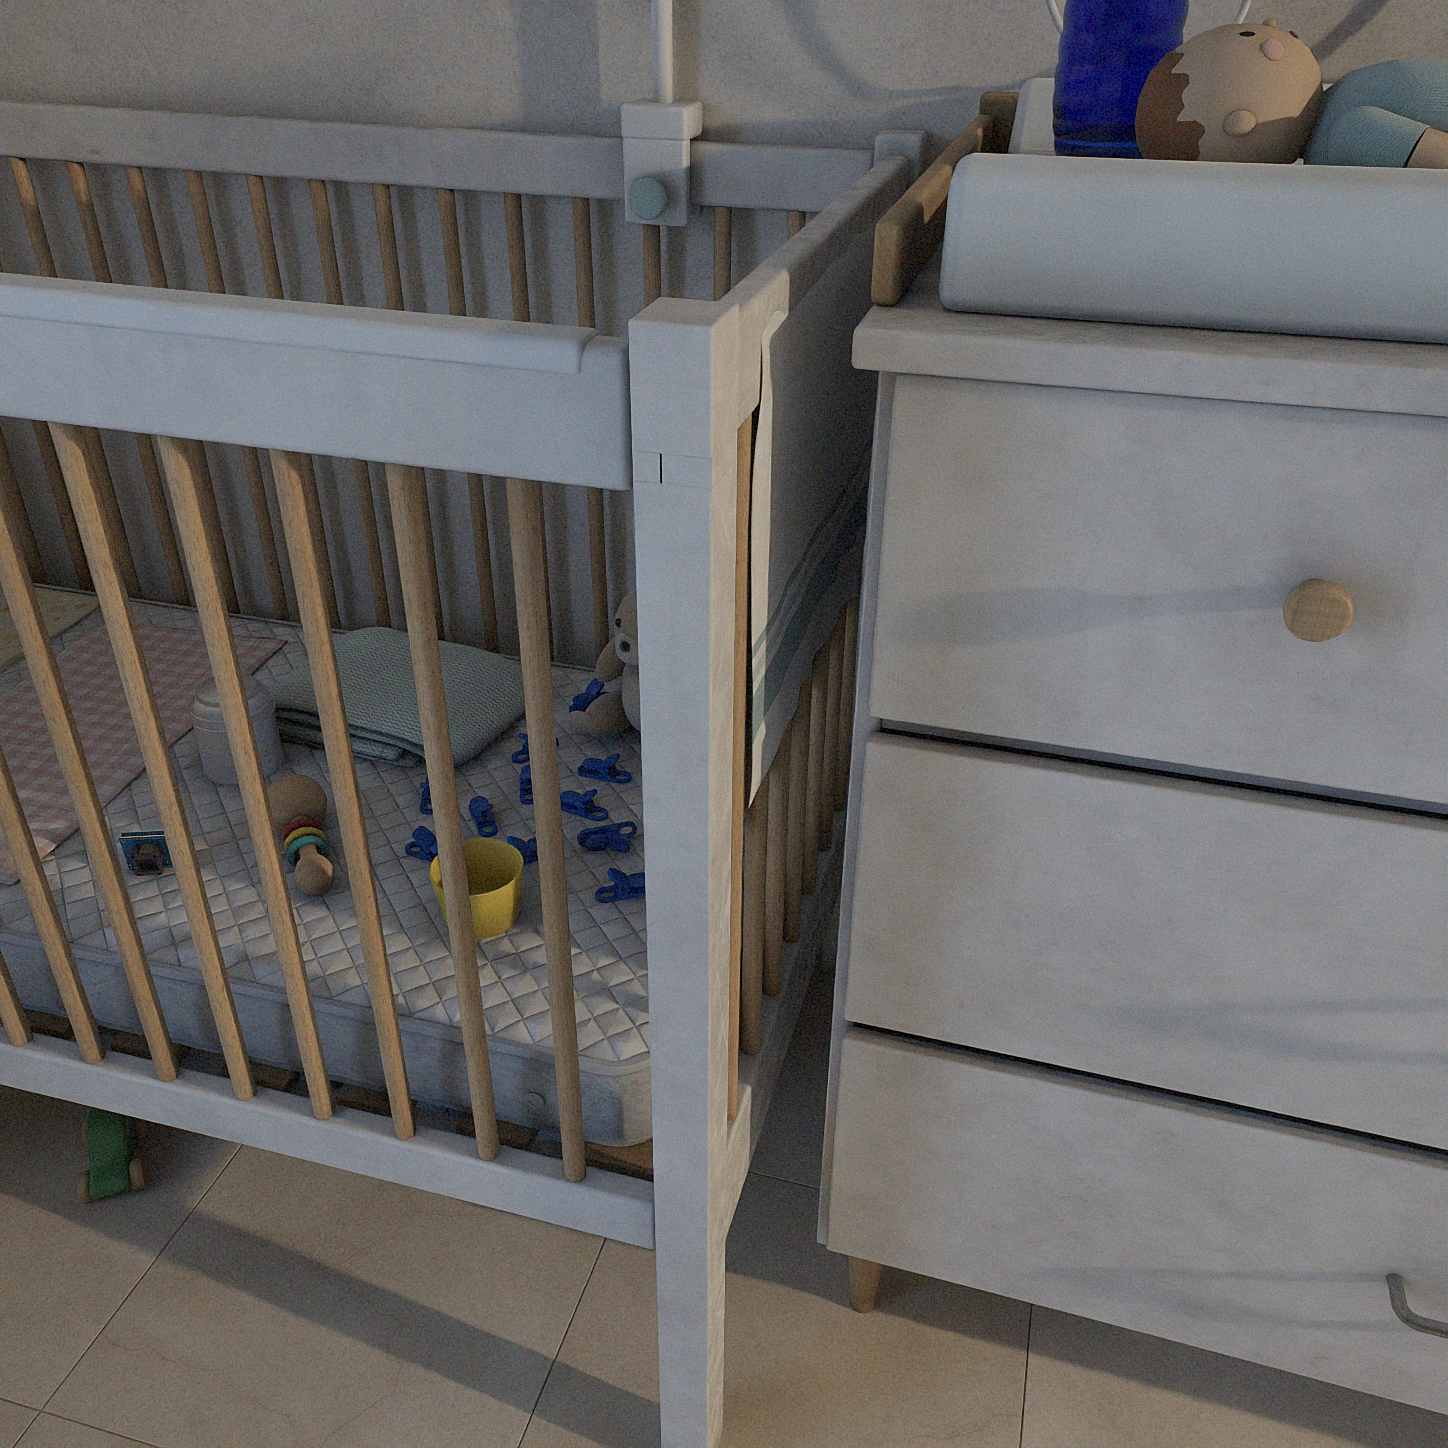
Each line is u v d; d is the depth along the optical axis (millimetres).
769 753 872
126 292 658
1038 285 676
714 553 622
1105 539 701
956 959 880
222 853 1126
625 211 1150
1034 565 720
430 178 1203
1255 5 992
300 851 1089
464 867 807
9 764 1240
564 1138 904
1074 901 828
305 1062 943
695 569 625
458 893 811
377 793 1205
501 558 1438
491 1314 1179
